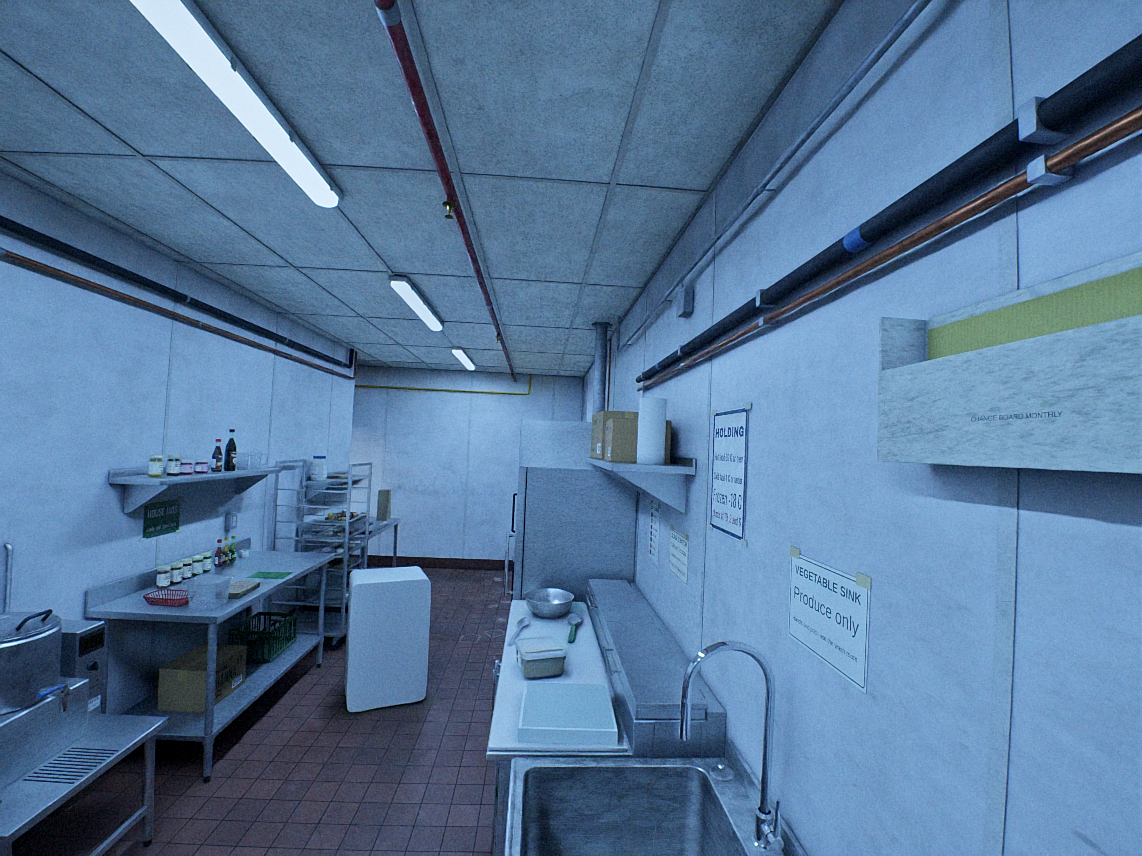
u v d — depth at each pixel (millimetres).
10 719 1647
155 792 2394
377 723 3155
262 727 3026
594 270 2905
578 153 1738
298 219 2364
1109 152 541
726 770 1438
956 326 738
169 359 2991
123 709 2712
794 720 1164
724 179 1815
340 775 2634
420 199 2124
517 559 3072
